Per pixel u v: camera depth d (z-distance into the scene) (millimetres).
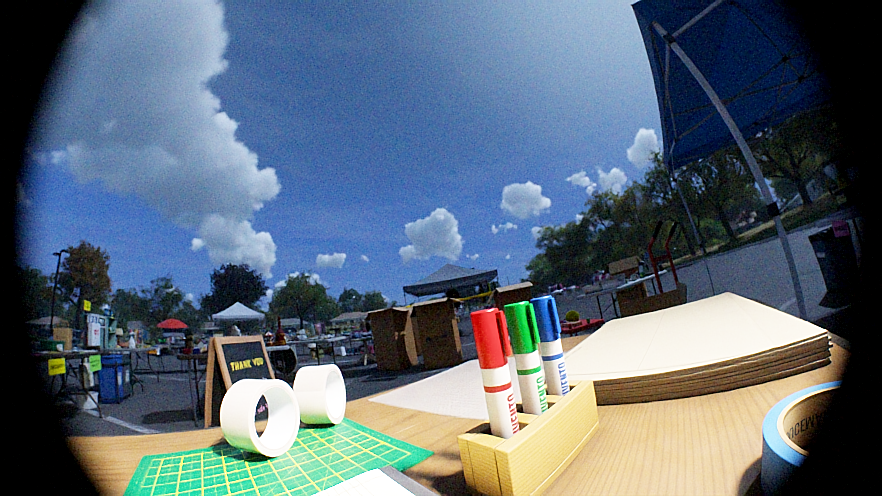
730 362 162
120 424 1249
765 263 3899
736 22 1401
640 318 522
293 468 200
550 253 47069
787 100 1627
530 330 206
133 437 189
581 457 167
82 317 28072
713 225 39647
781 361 124
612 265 4823
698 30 1259
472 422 300
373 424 334
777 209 617
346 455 234
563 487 137
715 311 327
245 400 220
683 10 1098
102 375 1714
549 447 156
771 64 1441
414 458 221
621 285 3019
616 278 3016
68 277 15237
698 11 1141
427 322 4420
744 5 1226
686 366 197
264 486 160
